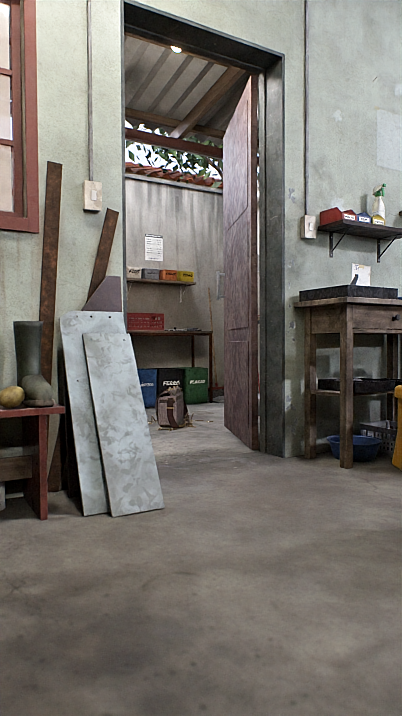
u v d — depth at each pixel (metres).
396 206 3.076
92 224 2.144
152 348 5.353
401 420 2.366
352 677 0.915
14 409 1.681
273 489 2.102
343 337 2.434
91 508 1.795
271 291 2.736
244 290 2.982
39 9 2.017
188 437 3.291
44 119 2.037
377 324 2.531
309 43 2.709
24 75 1.996
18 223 1.977
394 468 2.443
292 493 2.044
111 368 2.010
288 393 2.692
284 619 1.109
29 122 1.997
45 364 2.054
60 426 2.089
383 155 3.010
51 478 2.075
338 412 2.876
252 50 2.564
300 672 0.930
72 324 2.031
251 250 2.823
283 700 0.857
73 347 1.995
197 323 5.616
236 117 3.176
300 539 1.562
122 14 2.190
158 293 5.373
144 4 2.238
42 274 2.040
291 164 2.667
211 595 1.217
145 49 3.668
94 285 2.146
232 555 1.447
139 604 1.176
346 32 2.840
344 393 2.436
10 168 4.611
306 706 0.842
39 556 1.447
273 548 1.495
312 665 0.950
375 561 1.401
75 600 1.197
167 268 5.418
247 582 1.282
